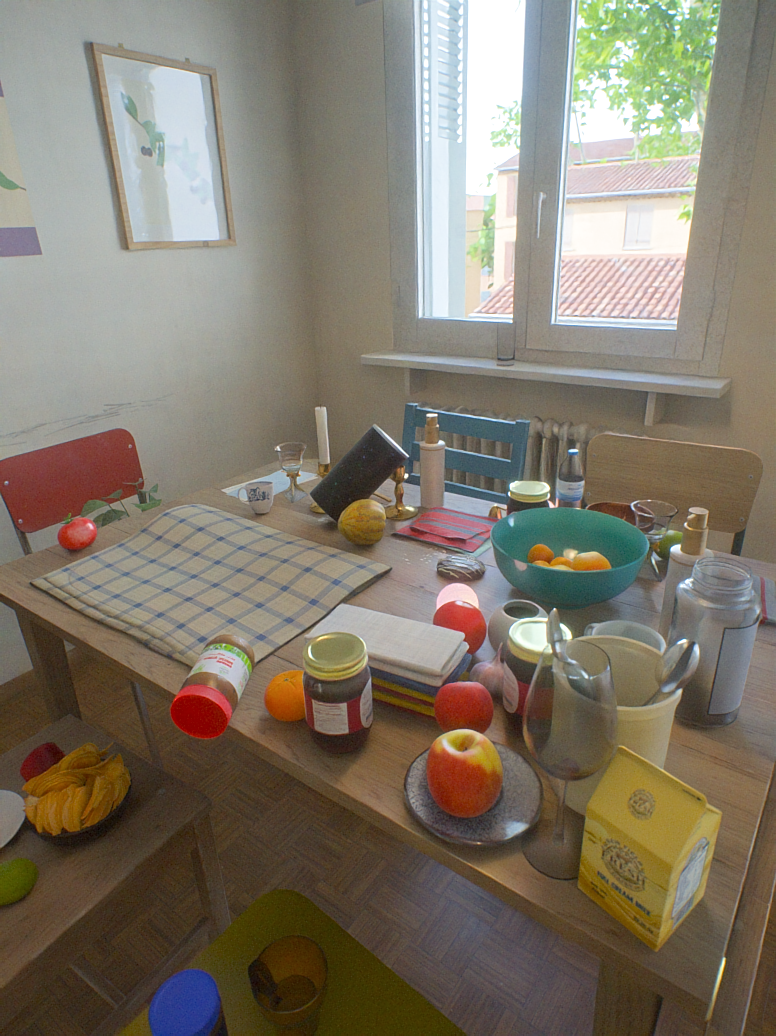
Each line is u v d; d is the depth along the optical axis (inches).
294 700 31.50
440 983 49.04
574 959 50.33
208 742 73.68
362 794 28.21
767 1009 46.67
